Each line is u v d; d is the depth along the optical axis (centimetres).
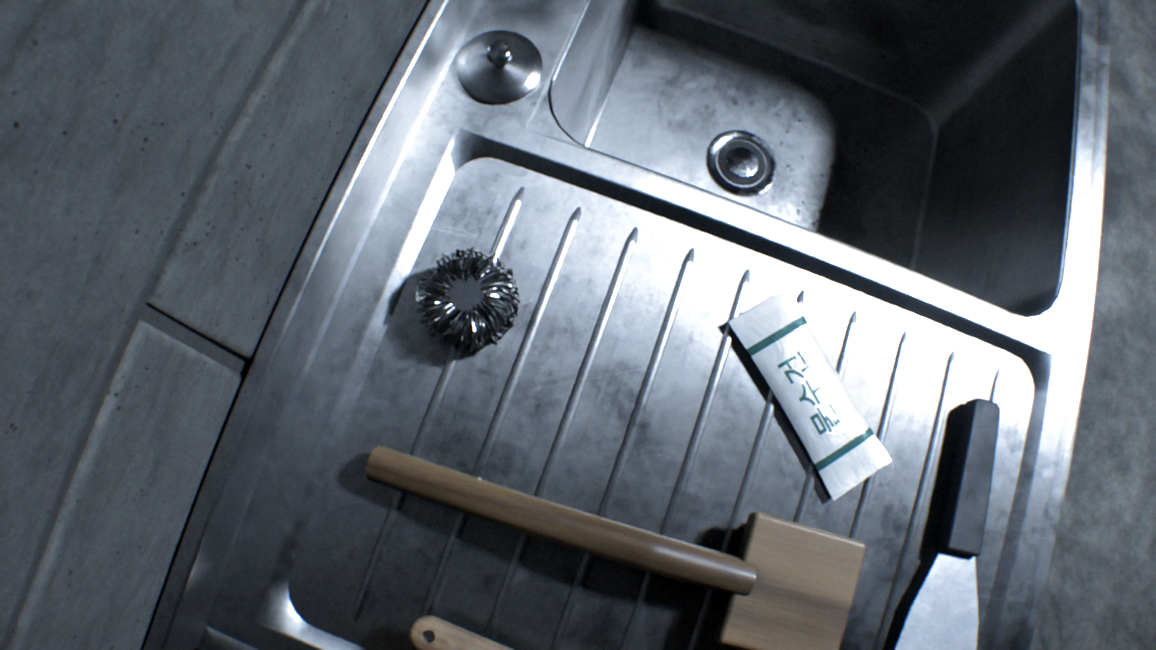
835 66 96.1
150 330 33.2
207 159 33.2
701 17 96.4
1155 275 151.7
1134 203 155.7
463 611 49.3
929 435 55.0
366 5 43.5
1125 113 162.0
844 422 53.4
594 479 52.2
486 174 56.8
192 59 28.8
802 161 92.7
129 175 27.5
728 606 47.3
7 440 24.6
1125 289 149.8
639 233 56.7
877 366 55.9
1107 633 131.0
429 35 52.0
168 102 28.4
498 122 57.2
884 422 54.6
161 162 29.5
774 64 95.8
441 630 45.0
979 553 51.2
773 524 48.7
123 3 23.2
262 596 47.6
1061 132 65.0
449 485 48.0
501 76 57.3
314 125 43.2
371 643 48.1
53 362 26.3
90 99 23.5
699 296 56.0
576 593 49.9
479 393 52.9
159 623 41.0
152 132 28.0
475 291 51.2
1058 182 63.4
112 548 34.9
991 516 53.9
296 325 47.4
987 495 52.2
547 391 53.3
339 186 48.5
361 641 48.1
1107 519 136.7
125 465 34.2
